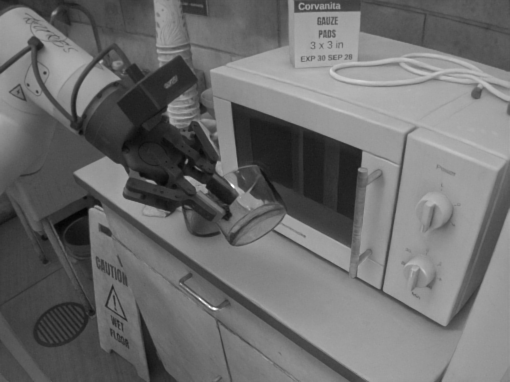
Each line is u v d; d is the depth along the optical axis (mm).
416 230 535
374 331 610
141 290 1152
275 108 577
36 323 1747
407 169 492
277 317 628
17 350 1065
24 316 1775
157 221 786
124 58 361
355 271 595
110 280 1414
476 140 457
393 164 502
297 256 720
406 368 566
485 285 213
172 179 445
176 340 1186
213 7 1107
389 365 569
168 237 753
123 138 415
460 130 473
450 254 520
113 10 1423
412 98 538
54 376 1564
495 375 238
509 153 439
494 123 494
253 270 695
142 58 1475
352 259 580
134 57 1505
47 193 1374
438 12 744
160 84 368
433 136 463
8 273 1971
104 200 864
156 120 426
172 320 1103
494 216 503
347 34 593
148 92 357
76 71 393
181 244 739
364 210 577
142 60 1482
